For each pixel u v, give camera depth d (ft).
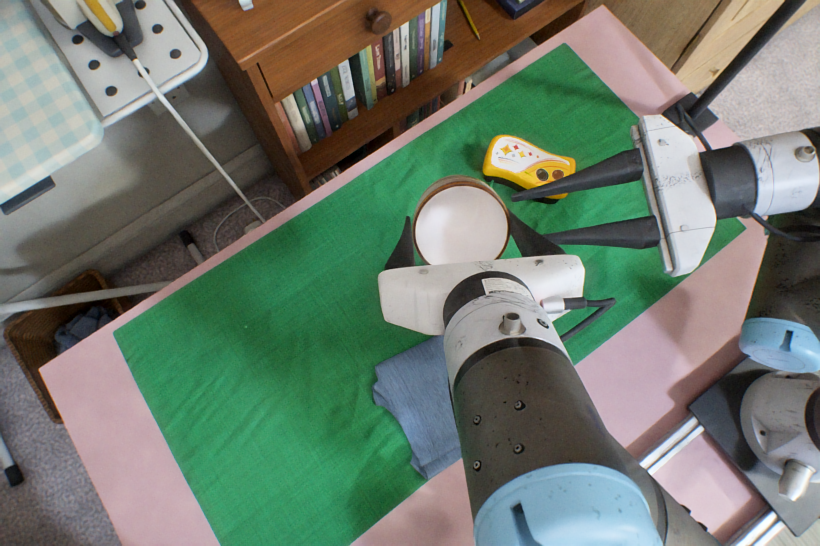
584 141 2.473
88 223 4.096
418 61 3.509
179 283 2.295
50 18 2.213
